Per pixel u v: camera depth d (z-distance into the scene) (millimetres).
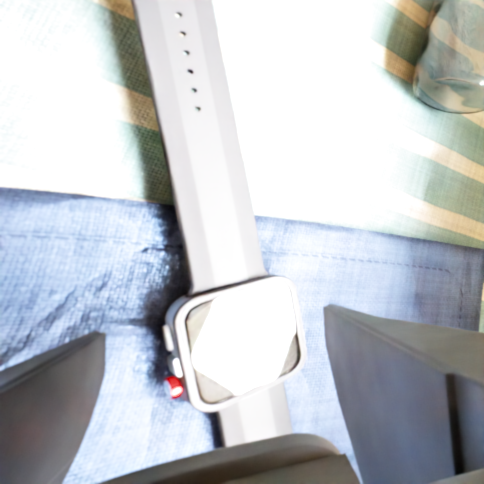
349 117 194
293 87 178
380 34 209
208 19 143
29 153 124
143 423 135
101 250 130
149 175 143
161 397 138
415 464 70
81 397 92
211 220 142
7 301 118
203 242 140
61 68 130
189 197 138
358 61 200
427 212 221
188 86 138
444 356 67
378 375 84
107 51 138
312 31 185
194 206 139
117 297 132
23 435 75
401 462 75
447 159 234
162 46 133
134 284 135
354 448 99
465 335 79
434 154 227
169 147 134
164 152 134
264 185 167
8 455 73
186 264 139
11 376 74
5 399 69
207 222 141
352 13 199
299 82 180
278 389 156
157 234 140
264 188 167
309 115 182
